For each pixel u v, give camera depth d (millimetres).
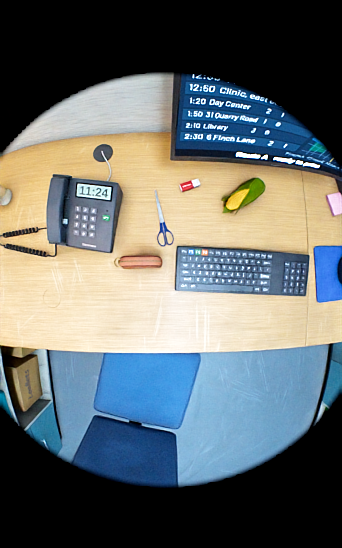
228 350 556
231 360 1302
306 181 551
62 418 1301
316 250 550
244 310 555
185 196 550
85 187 480
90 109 435
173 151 381
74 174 548
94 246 523
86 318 553
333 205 543
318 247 550
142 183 549
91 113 451
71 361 1296
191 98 242
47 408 1130
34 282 551
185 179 550
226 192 551
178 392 837
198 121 292
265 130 298
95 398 846
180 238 552
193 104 254
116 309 553
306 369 1306
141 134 547
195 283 536
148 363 831
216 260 529
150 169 549
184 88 222
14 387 968
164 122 506
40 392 1168
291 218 553
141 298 553
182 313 554
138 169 549
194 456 1310
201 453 1310
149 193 550
